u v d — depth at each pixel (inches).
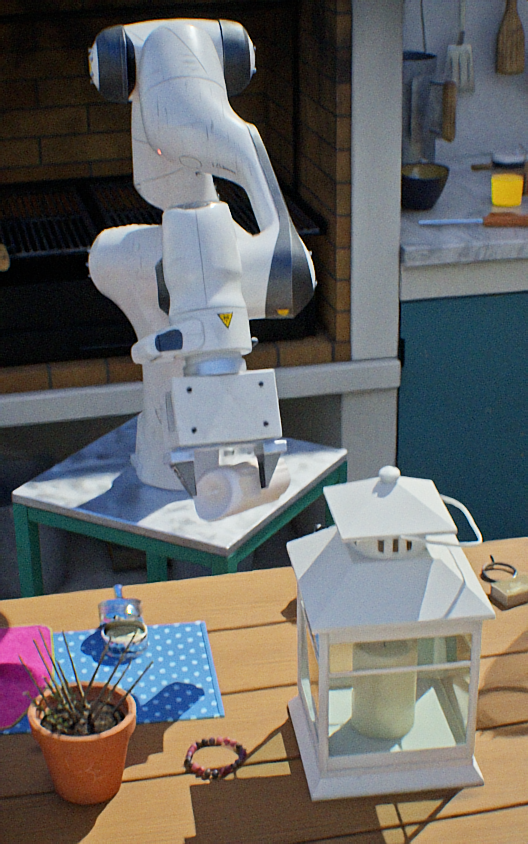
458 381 124.43
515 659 70.34
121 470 92.91
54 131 133.68
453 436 126.30
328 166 117.58
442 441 126.24
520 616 73.99
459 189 134.53
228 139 71.88
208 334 65.37
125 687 68.56
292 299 69.33
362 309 119.87
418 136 134.28
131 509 87.90
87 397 116.67
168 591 76.92
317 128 119.59
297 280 69.11
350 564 58.83
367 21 111.00
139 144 83.09
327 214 119.40
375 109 113.78
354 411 123.16
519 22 140.51
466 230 122.05
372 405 123.32
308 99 121.37
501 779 61.72
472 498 129.04
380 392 123.03
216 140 71.88
